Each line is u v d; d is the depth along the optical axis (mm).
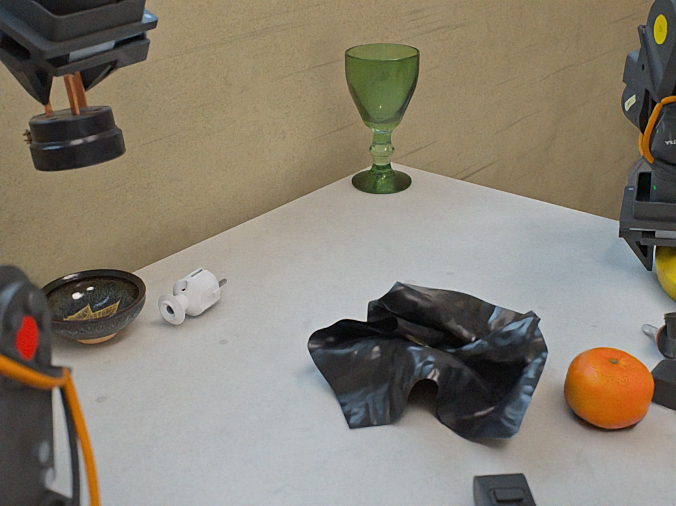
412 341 654
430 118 1265
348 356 648
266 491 565
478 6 1284
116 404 656
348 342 659
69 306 759
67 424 417
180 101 889
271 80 985
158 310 786
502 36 1363
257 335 743
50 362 414
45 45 543
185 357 714
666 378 635
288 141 1036
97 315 758
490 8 1312
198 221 956
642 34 730
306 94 1038
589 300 789
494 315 703
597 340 726
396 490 564
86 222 839
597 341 725
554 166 1649
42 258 811
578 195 1780
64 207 814
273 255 886
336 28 1048
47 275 820
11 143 754
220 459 595
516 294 802
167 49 858
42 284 819
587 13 1580
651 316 761
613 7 1662
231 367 699
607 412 597
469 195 1024
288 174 1052
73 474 411
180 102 889
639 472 575
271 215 980
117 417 641
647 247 833
